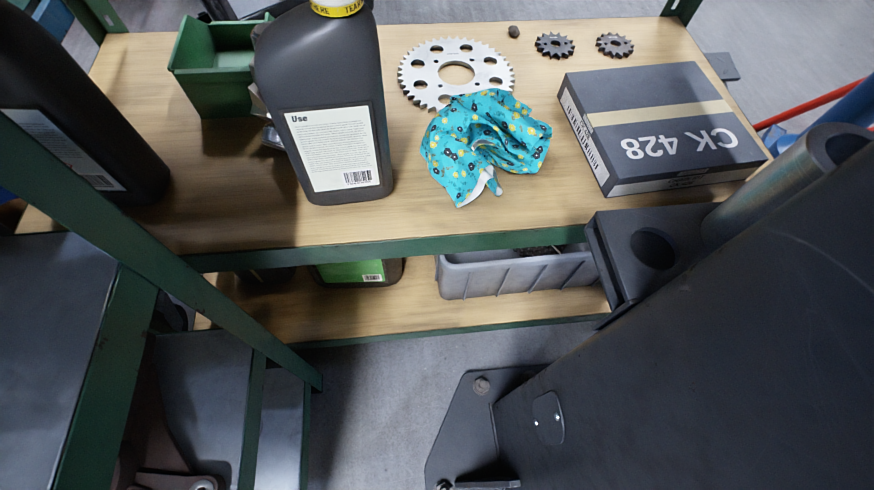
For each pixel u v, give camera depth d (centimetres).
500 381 83.9
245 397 46.9
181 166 48.1
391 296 81.4
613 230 31.5
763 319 17.4
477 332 90.7
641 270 29.9
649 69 53.9
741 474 19.3
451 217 45.9
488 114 45.6
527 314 80.6
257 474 64.6
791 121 128.4
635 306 27.8
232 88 48.3
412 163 49.6
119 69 55.9
